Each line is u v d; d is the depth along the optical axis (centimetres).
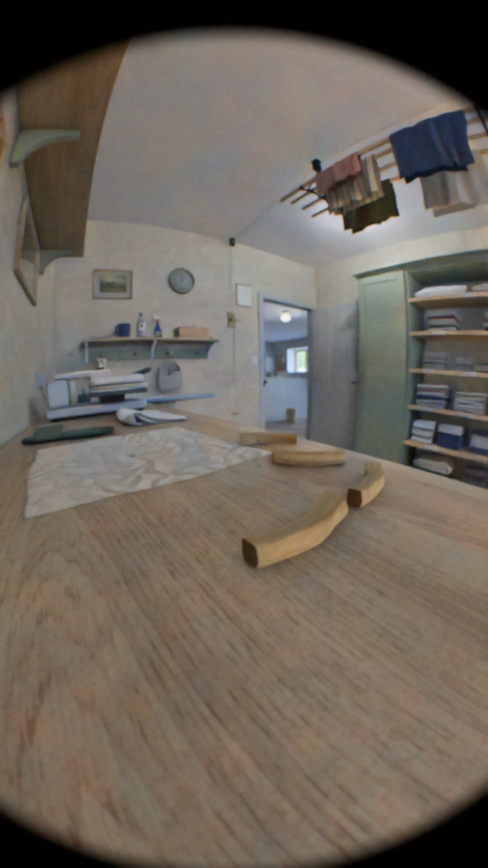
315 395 353.1
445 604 10.1
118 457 40.0
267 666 8.8
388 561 14.5
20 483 28.8
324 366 329.1
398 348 208.3
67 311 186.9
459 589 10.8
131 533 19.2
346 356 295.8
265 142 99.2
